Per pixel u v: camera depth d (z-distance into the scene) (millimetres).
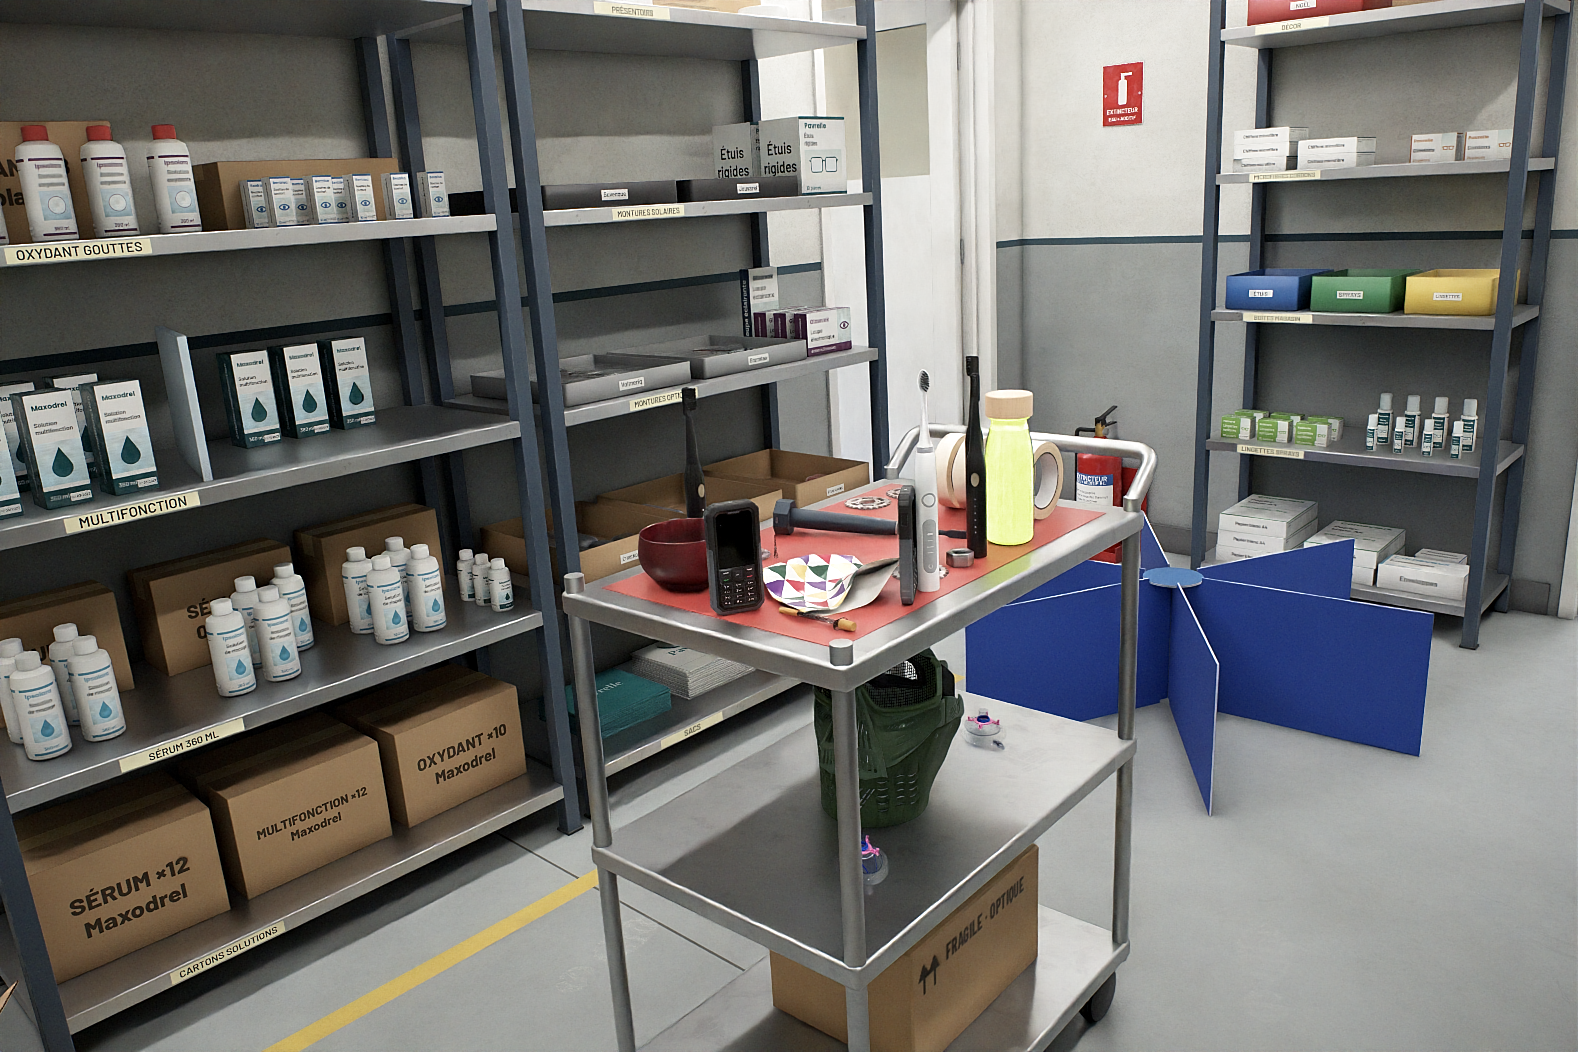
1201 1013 1904
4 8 1853
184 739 1931
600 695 2860
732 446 3425
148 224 2196
